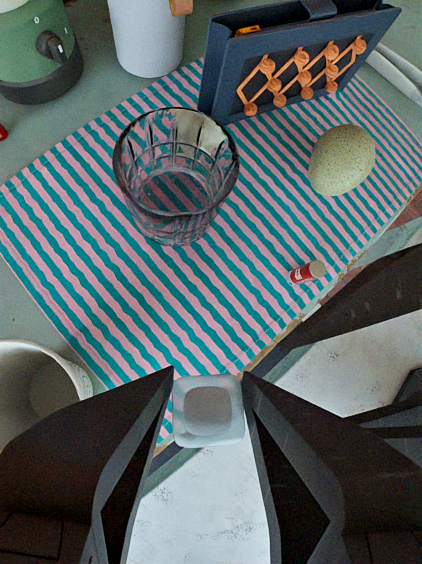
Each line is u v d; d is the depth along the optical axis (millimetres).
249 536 311
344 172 245
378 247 523
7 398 190
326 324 99
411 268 86
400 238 437
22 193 254
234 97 249
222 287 266
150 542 297
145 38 234
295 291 275
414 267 86
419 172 318
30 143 264
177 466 321
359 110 318
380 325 368
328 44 222
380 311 91
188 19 308
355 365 356
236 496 317
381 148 314
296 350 385
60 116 272
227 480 318
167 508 306
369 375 357
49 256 250
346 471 50
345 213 294
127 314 252
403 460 53
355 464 52
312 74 261
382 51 319
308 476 59
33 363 209
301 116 304
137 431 70
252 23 200
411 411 109
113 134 273
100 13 295
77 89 278
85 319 247
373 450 57
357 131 240
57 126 270
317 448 59
